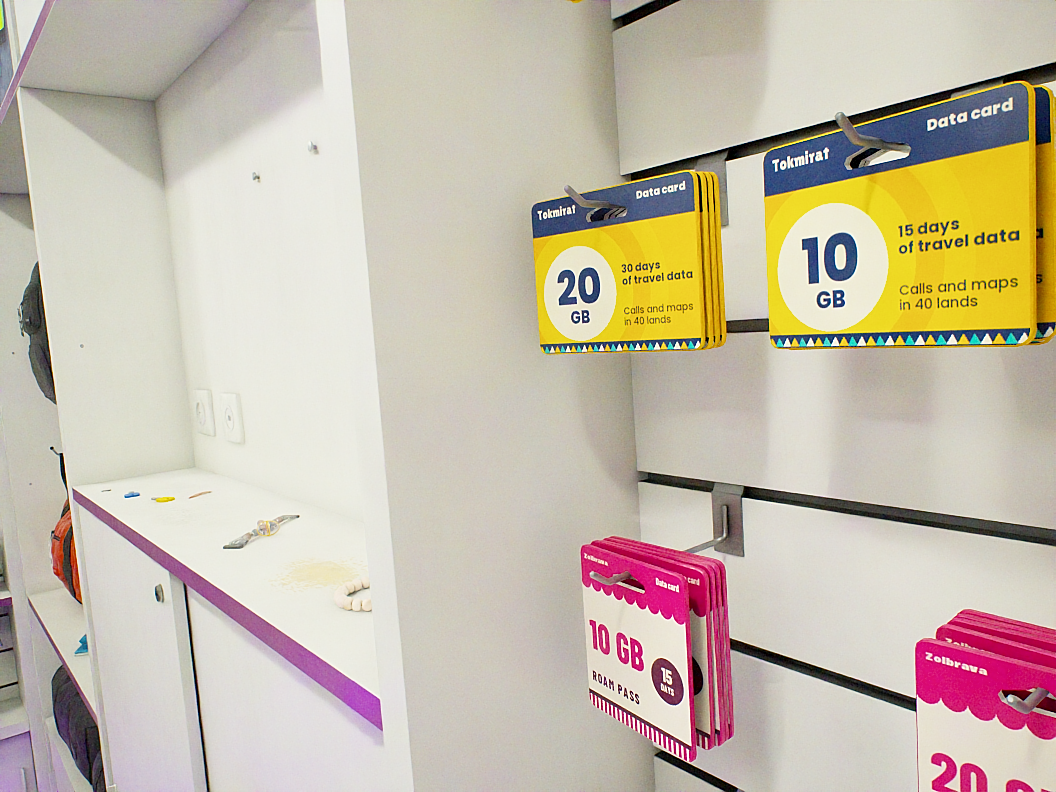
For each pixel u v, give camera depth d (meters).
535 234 0.514
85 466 1.457
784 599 0.528
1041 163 0.307
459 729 0.521
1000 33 0.391
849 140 0.352
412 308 0.488
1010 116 0.296
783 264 0.390
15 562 2.335
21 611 2.348
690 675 0.458
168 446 1.547
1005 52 0.390
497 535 0.536
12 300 2.281
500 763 0.543
